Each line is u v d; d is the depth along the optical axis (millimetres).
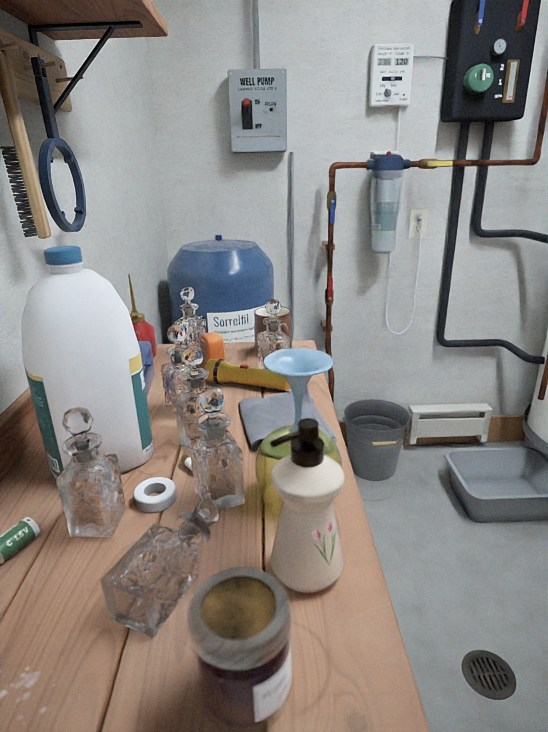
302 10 1576
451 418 2119
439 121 1717
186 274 1535
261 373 865
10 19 720
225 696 330
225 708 336
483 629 1346
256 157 1755
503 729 1101
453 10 1551
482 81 1524
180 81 1653
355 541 522
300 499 411
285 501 426
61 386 563
